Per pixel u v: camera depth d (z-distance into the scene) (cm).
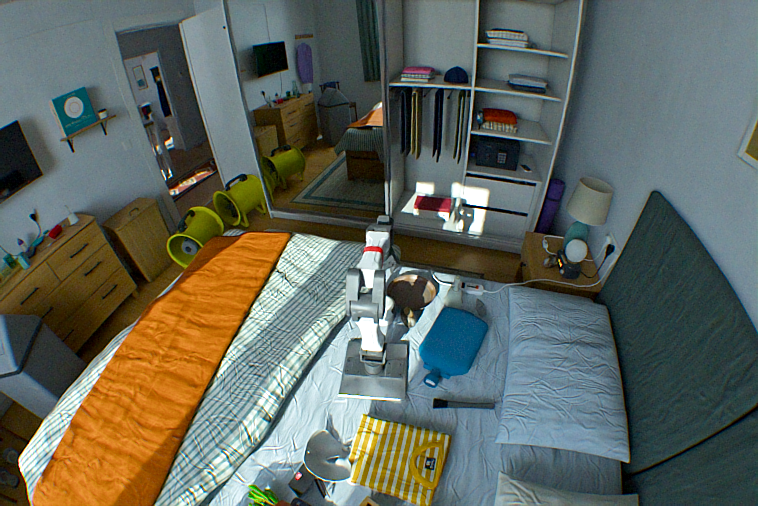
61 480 56.3
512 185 201.8
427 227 245.5
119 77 182.5
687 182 69.1
